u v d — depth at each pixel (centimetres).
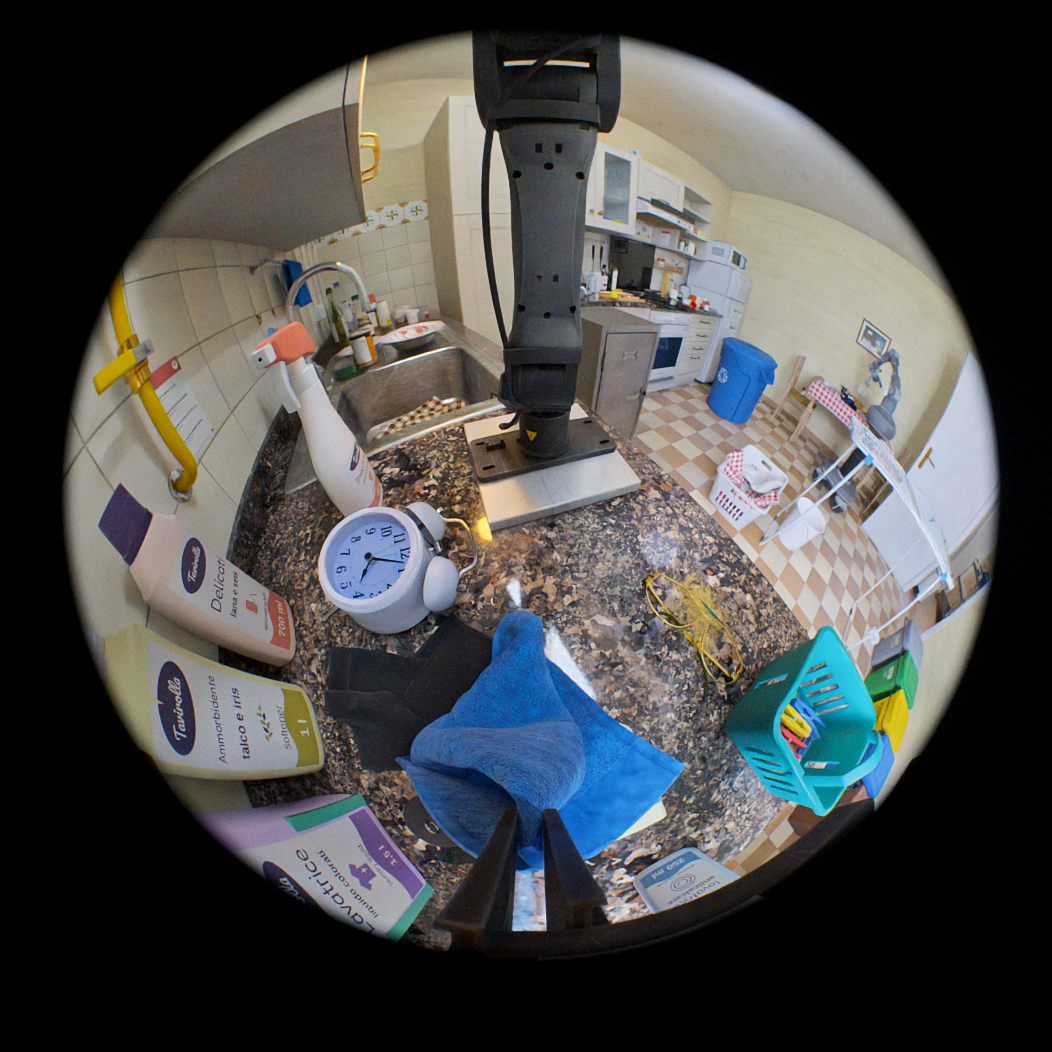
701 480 156.3
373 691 17.0
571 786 6.8
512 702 15.7
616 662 19.6
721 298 177.6
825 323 125.9
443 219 78.1
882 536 94.2
